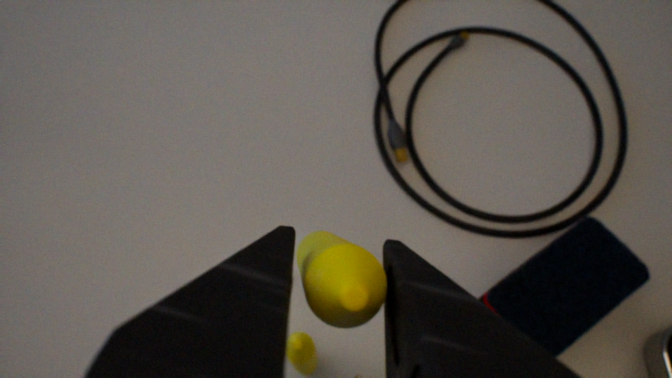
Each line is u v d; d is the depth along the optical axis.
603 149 0.425
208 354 0.071
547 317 0.334
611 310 0.336
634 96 0.449
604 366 0.348
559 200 0.404
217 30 0.485
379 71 0.449
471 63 0.466
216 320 0.079
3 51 0.475
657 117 0.439
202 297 0.085
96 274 0.379
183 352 0.070
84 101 0.449
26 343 0.357
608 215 0.398
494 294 0.339
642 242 0.388
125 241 0.391
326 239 0.129
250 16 0.493
